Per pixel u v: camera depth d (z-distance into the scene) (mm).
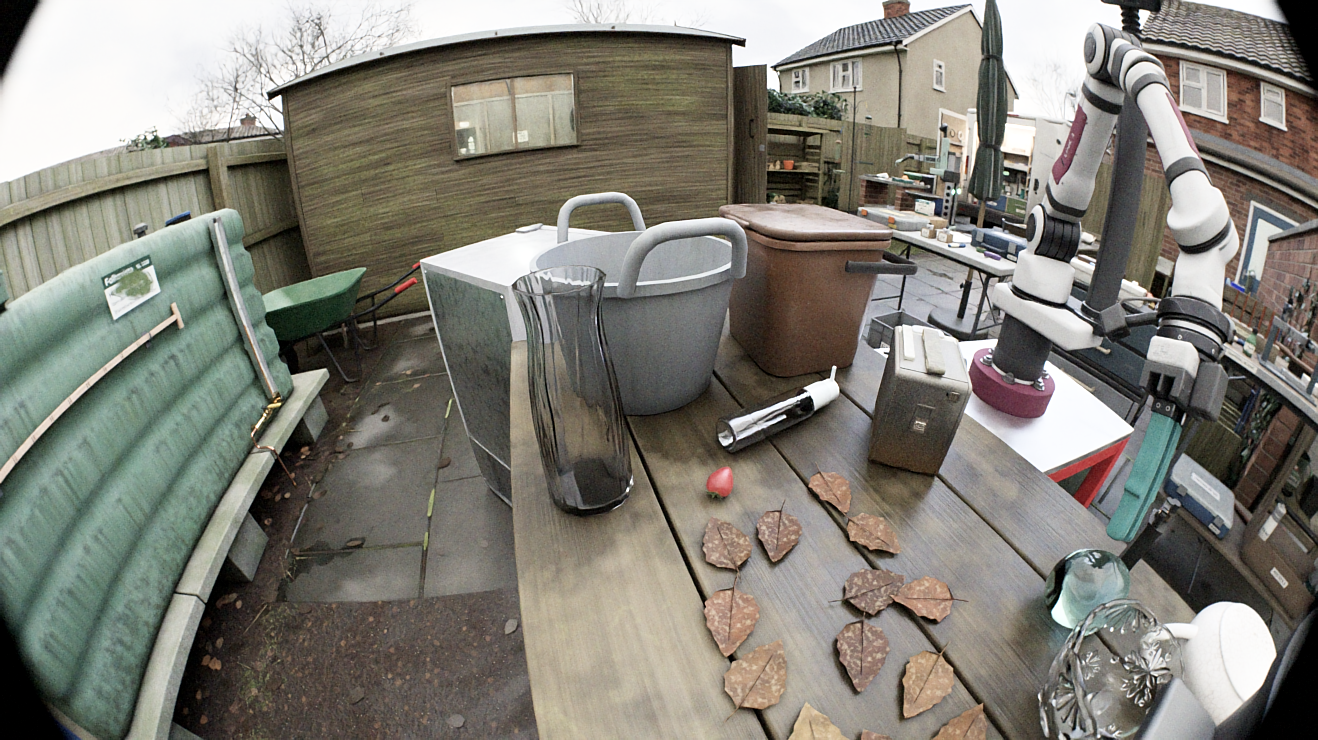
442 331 1086
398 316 3003
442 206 2758
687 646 237
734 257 385
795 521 326
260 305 1300
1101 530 238
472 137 5129
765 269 487
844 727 170
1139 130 249
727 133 3151
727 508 350
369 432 1675
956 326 2389
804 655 221
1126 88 181
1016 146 4866
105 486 382
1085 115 278
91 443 356
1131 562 167
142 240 605
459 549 1153
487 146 5221
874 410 458
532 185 2911
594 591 278
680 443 433
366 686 687
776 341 517
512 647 874
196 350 867
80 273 346
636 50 2653
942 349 360
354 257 2672
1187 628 81
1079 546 234
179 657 380
